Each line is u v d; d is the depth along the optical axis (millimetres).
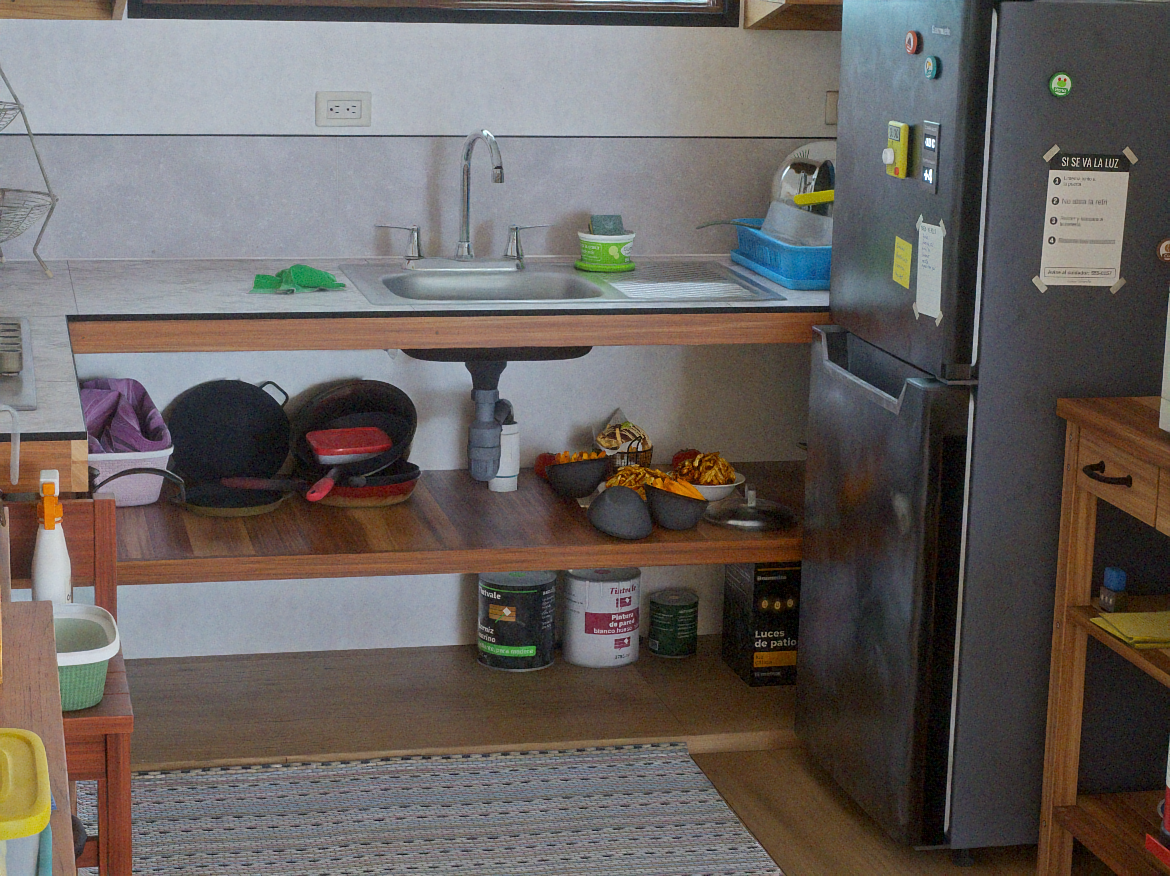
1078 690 4194
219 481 5125
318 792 4598
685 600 5359
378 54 5112
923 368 4194
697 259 5288
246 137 5075
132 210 5054
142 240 5071
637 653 5339
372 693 5075
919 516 4161
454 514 4944
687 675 5247
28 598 5185
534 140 5210
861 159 4463
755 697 5114
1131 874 3938
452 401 5301
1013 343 4129
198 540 4697
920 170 4181
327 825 4437
